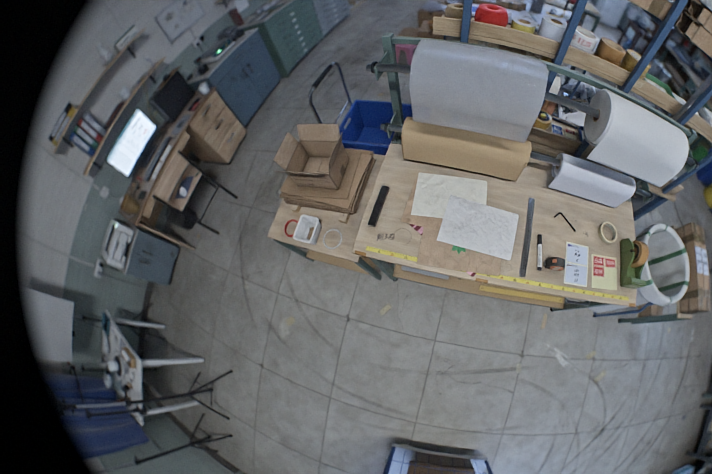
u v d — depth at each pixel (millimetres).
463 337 1526
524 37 600
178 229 1727
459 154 868
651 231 992
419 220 921
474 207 940
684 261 952
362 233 905
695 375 1296
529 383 1414
